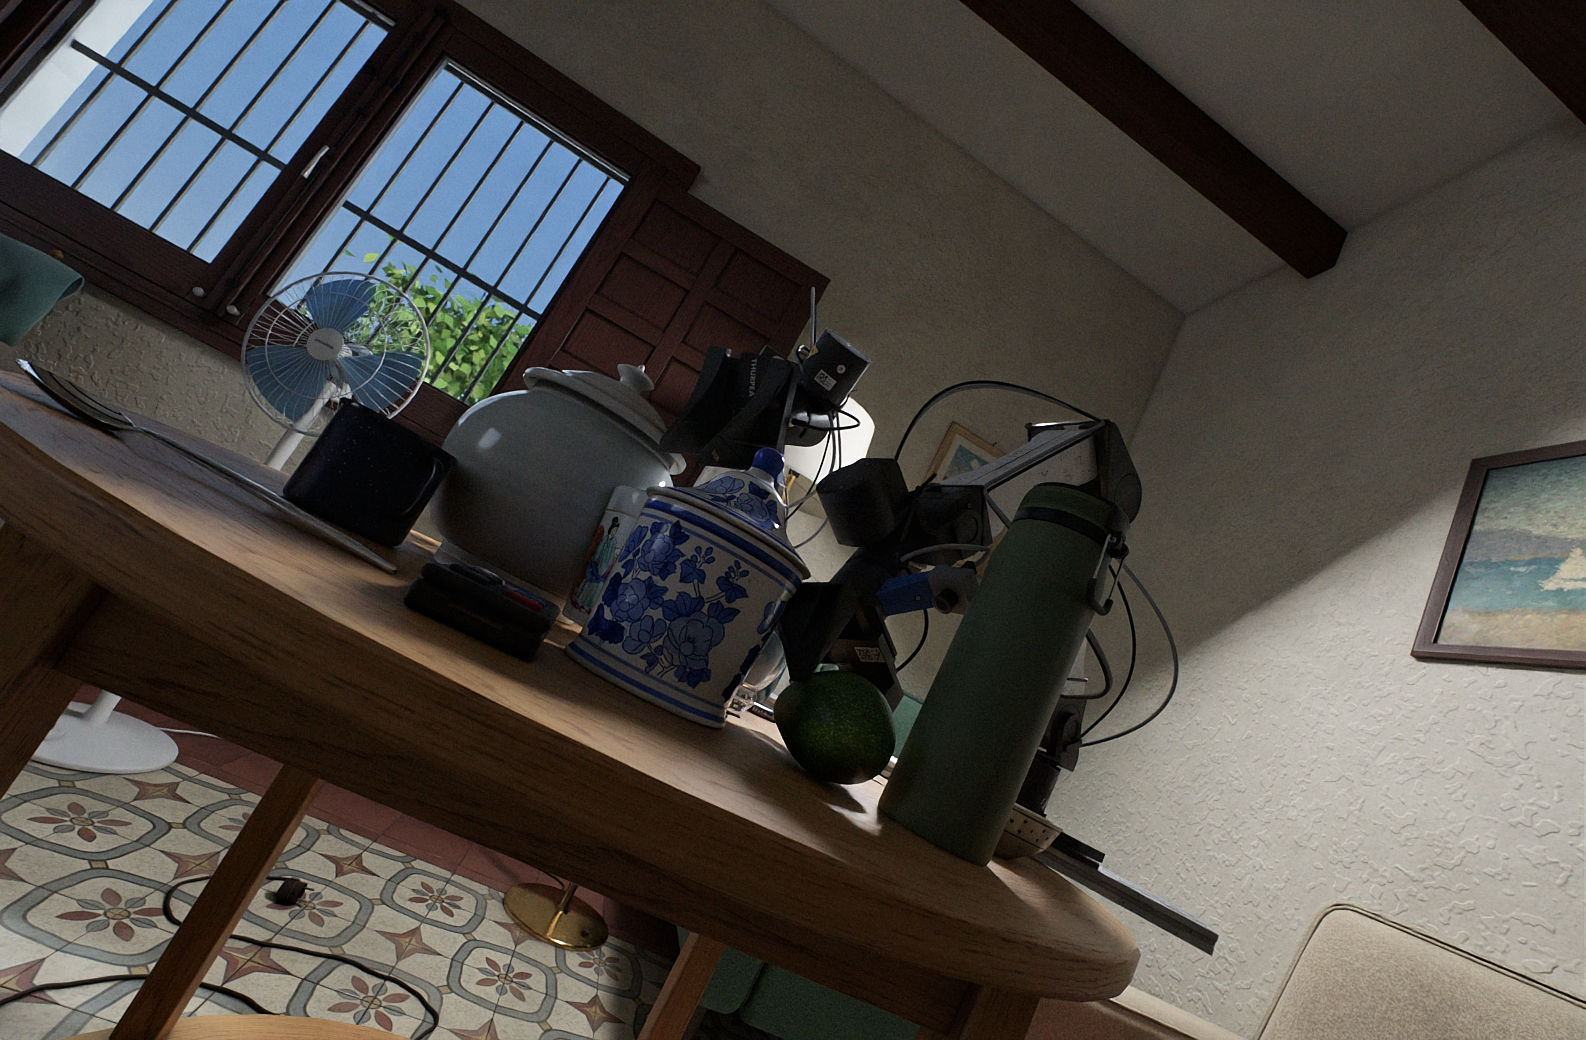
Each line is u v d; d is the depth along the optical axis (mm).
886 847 292
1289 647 1573
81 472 219
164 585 197
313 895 1301
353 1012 1074
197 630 194
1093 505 429
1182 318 2722
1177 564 2046
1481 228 1683
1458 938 1059
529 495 531
